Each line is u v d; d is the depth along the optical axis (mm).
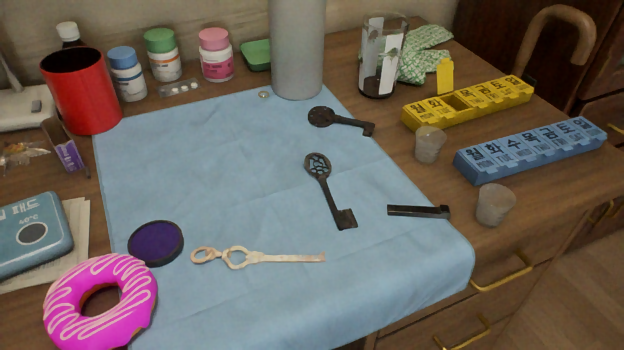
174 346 406
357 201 547
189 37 774
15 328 418
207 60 716
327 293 448
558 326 1224
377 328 492
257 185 564
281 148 619
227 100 704
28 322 423
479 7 925
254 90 727
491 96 680
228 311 433
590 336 1204
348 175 581
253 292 449
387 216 529
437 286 495
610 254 1409
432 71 775
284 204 541
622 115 885
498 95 682
